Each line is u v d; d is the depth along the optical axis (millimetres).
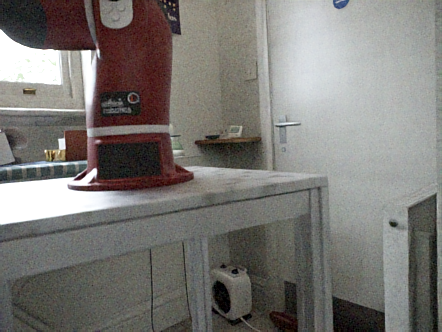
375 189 1366
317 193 507
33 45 611
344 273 1499
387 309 857
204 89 1902
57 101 1481
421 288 845
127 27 516
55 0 566
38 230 314
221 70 1966
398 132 1284
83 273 1457
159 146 514
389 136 1309
